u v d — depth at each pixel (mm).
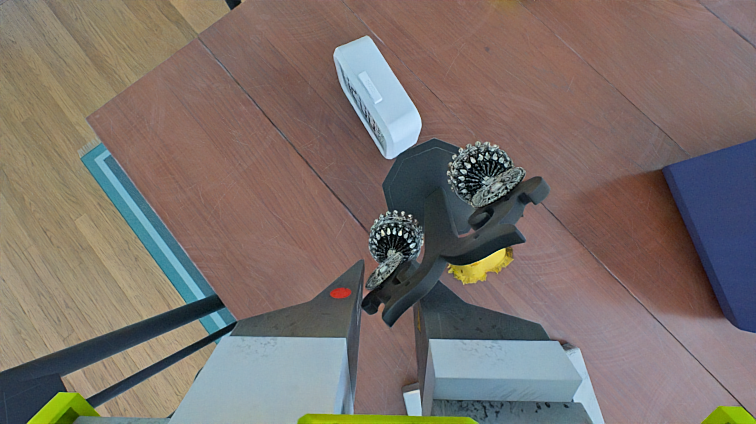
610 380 312
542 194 87
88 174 1135
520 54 376
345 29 384
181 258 1073
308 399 63
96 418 74
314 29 384
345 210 345
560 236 338
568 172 350
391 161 354
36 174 1136
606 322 322
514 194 95
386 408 310
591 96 366
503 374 68
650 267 331
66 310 1052
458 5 389
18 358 1027
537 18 386
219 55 379
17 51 1225
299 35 383
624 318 323
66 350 277
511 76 371
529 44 379
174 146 359
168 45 1224
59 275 1073
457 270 329
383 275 122
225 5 1254
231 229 342
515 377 67
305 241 339
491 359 72
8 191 1126
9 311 1053
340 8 389
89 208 1113
